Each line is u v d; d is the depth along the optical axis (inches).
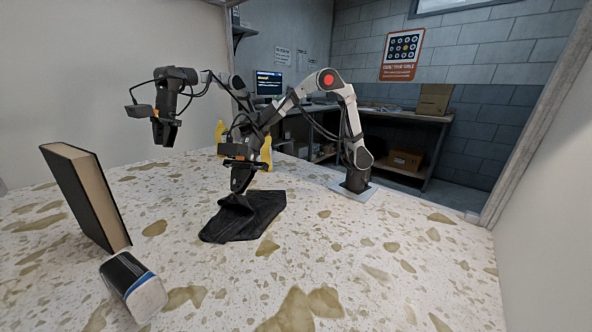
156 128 24.05
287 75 99.53
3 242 17.33
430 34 87.72
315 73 21.65
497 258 16.55
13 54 23.10
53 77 25.87
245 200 21.37
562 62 14.54
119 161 33.79
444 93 75.52
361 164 24.47
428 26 87.41
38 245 17.14
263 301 13.18
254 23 77.68
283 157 39.95
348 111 22.52
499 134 81.81
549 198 12.37
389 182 96.79
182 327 11.64
